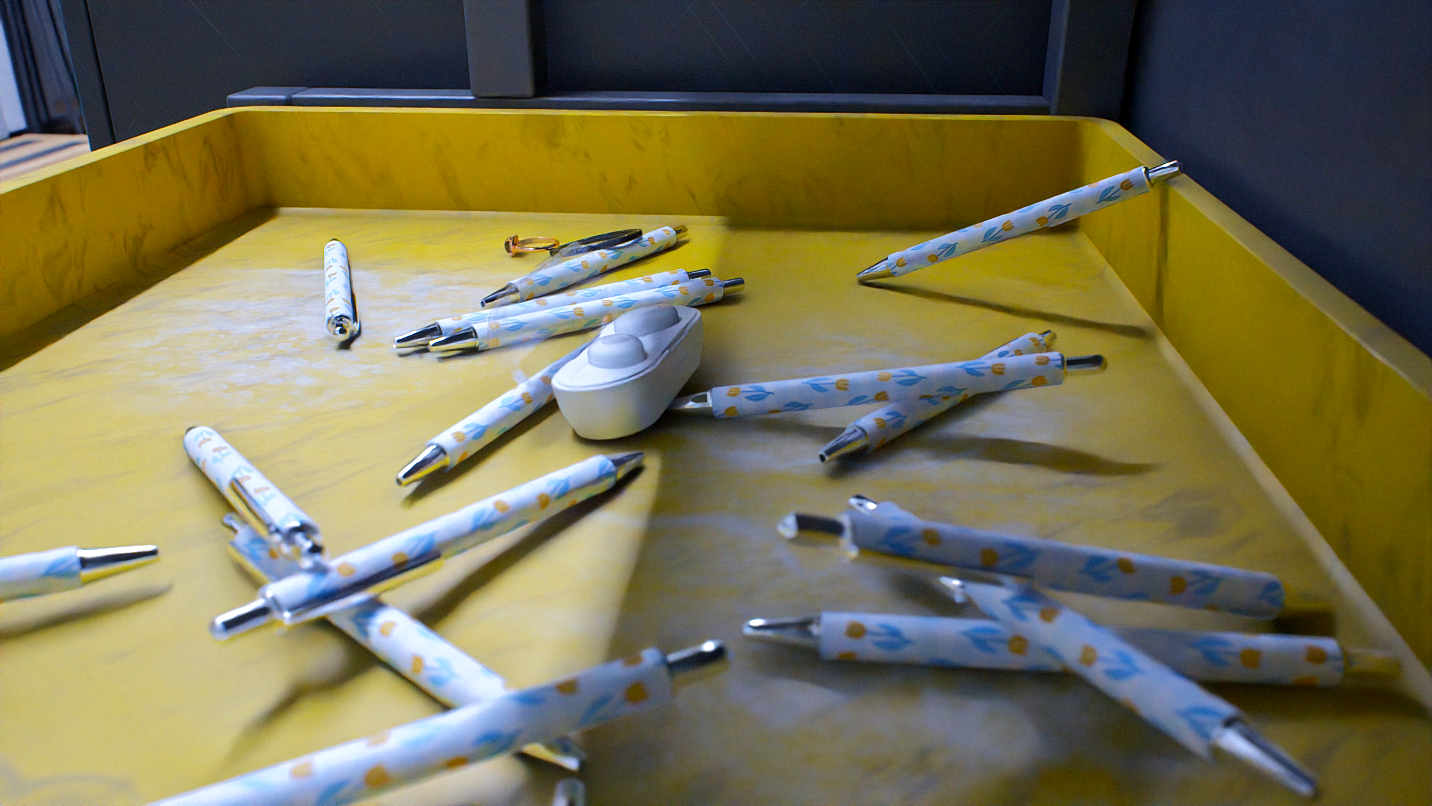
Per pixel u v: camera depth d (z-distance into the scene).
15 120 3.143
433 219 0.611
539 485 0.303
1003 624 0.249
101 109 0.686
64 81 3.161
